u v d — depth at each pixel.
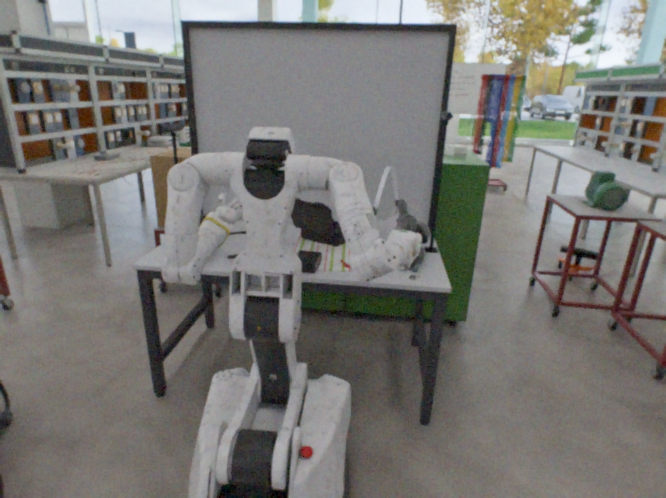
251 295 1.320
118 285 3.280
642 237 3.579
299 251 1.932
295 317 1.298
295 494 1.252
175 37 12.818
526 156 10.710
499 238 4.594
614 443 1.921
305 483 1.270
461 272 2.674
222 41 2.191
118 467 1.730
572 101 37.901
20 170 3.398
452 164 2.459
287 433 1.315
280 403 1.604
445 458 1.817
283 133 1.233
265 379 1.561
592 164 4.719
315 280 1.791
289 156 1.219
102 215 3.456
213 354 2.473
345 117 2.249
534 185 7.323
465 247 2.616
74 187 4.658
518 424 2.016
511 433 1.961
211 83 2.269
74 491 1.623
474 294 3.302
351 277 1.804
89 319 2.800
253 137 1.246
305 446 1.350
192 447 1.835
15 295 3.083
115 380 2.234
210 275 1.853
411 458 1.812
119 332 2.664
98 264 3.647
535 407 2.128
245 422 1.429
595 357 2.550
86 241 4.163
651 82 4.491
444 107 2.154
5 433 1.880
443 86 2.139
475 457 1.826
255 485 1.256
